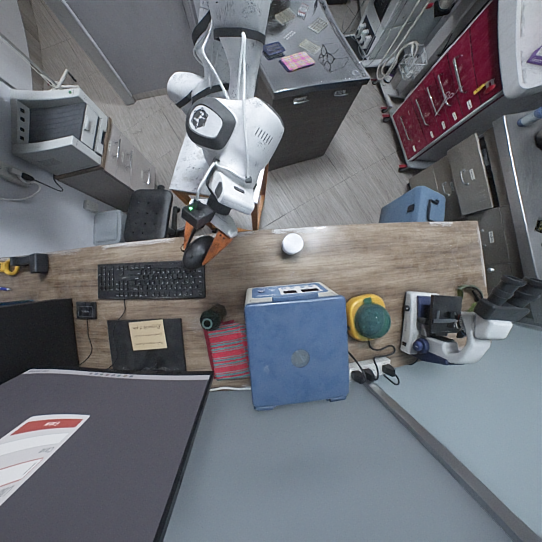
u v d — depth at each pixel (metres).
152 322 0.650
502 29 0.899
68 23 1.158
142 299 0.668
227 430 0.483
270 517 0.262
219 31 0.263
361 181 1.801
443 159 1.273
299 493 0.293
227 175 0.326
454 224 0.707
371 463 0.331
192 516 0.269
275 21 0.955
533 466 0.317
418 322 0.618
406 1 1.307
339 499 0.277
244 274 0.680
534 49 0.869
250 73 0.339
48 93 0.777
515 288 0.347
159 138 1.807
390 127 1.859
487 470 0.304
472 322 0.428
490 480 0.293
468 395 0.461
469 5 1.073
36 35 1.881
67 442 0.256
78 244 1.188
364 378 0.553
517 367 0.553
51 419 0.297
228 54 0.313
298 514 0.263
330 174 1.800
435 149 1.455
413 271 0.690
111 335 0.644
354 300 0.639
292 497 0.288
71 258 0.674
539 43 0.871
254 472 0.345
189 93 0.463
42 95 0.776
